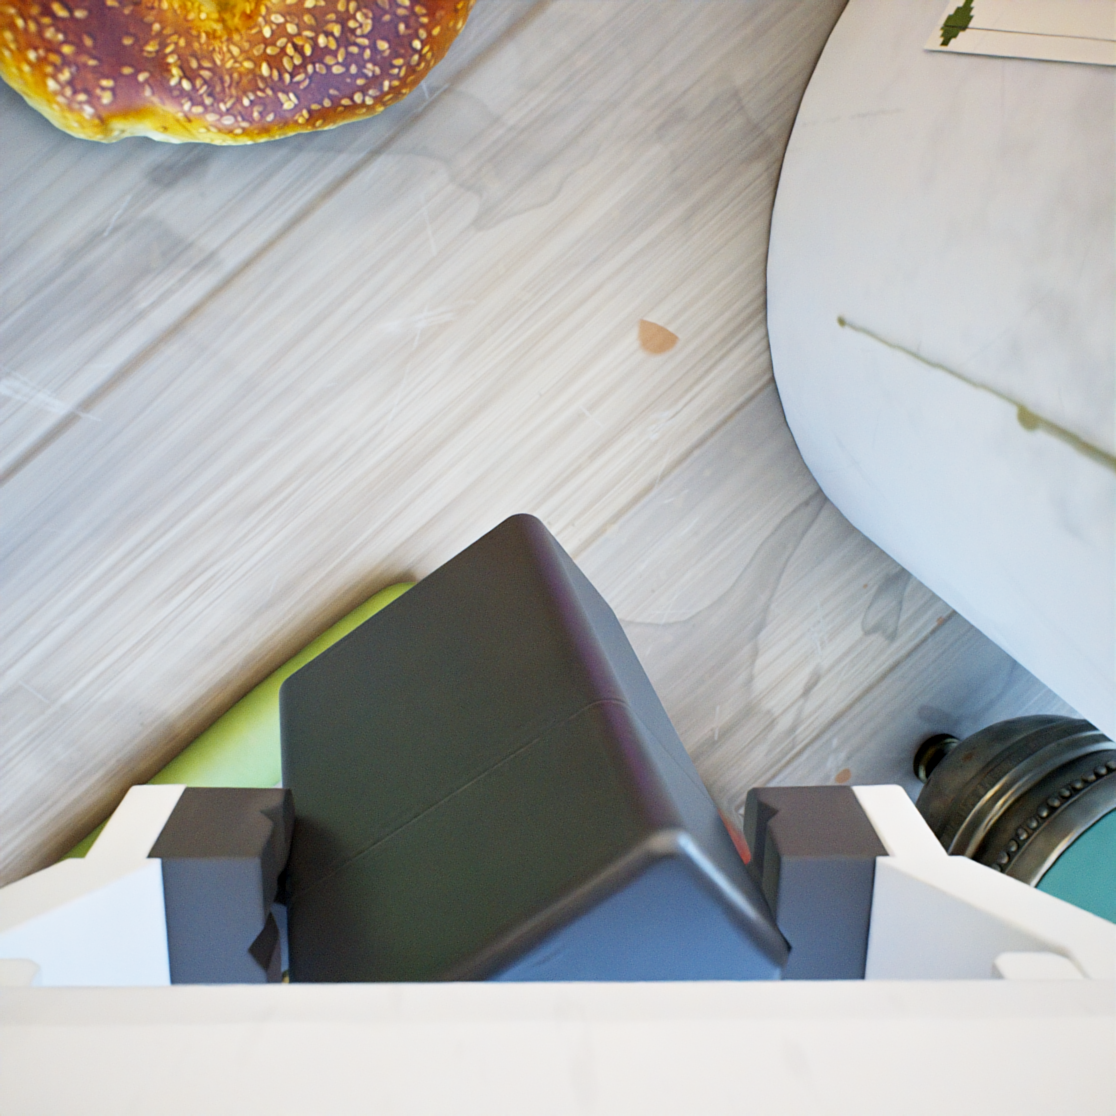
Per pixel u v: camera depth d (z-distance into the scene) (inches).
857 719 17.19
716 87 12.65
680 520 14.65
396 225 11.93
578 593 5.34
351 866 4.60
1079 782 14.51
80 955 4.05
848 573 16.03
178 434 11.92
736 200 13.25
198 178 11.07
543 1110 2.63
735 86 12.73
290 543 12.82
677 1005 3.00
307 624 13.28
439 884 4.24
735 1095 2.69
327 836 4.83
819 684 16.63
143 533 12.17
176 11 9.76
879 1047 2.84
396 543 13.30
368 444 12.72
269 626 13.11
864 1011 2.98
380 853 4.56
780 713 16.56
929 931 4.26
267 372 12.02
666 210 12.98
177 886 4.36
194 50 9.82
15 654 12.16
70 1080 2.68
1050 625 10.91
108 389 11.50
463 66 11.58
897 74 11.67
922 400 11.40
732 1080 2.73
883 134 11.68
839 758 17.36
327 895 4.56
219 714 13.29
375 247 11.94
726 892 3.98
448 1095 2.67
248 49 9.96
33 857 13.11
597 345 13.30
